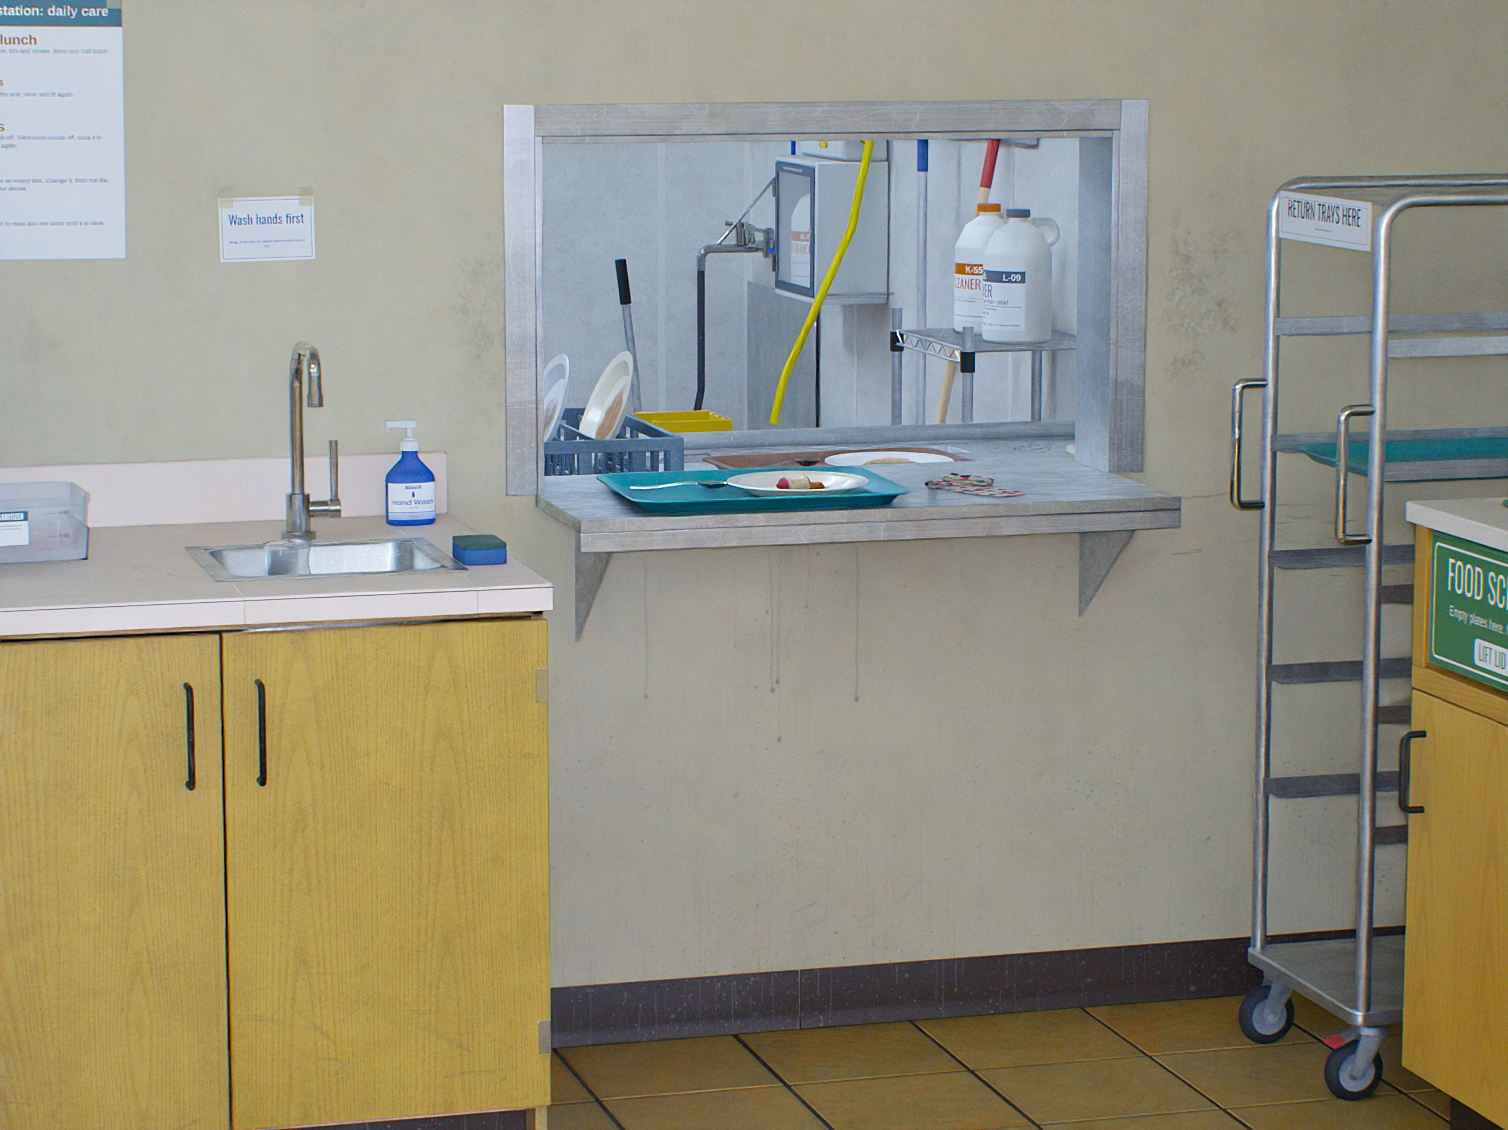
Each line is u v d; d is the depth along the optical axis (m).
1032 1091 6.135
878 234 10.031
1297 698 6.672
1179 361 6.518
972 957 6.573
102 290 6.003
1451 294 6.639
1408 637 6.714
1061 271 8.836
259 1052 5.493
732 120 6.235
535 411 6.217
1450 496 6.696
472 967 5.562
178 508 6.064
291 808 5.453
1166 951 6.670
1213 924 6.692
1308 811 6.710
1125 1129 5.935
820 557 6.394
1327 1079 6.060
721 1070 6.251
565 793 6.333
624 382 6.832
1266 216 6.227
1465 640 5.617
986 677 6.507
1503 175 6.320
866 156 9.928
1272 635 6.329
